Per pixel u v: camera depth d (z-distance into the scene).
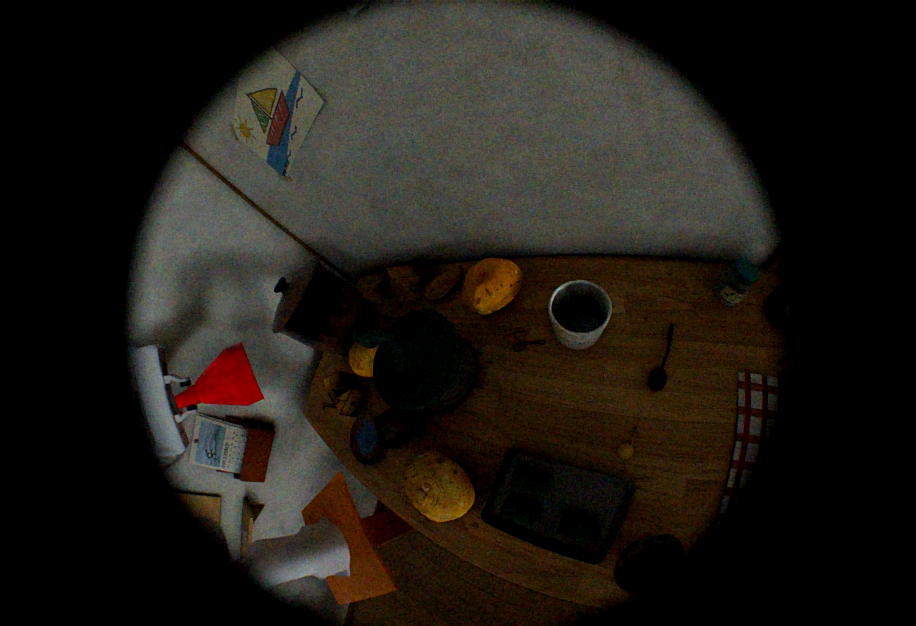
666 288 0.257
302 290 0.370
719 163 0.095
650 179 0.181
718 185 0.117
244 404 0.227
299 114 0.197
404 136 0.249
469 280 0.363
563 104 0.150
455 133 0.232
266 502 0.458
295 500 0.580
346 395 0.432
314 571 0.182
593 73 0.100
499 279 0.336
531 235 0.387
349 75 0.146
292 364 0.677
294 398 0.675
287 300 0.376
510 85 0.148
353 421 0.459
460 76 0.149
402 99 0.188
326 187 0.381
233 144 0.227
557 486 0.218
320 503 0.376
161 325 0.234
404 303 0.528
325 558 0.221
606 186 0.229
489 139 0.230
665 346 0.227
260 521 0.398
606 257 0.345
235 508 0.330
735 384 0.134
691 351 0.199
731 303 0.166
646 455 0.178
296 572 0.151
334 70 0.134
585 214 0.293
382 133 0.246
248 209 0.454
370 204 0.419
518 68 0.125
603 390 0.255
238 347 0.236
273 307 0.603
